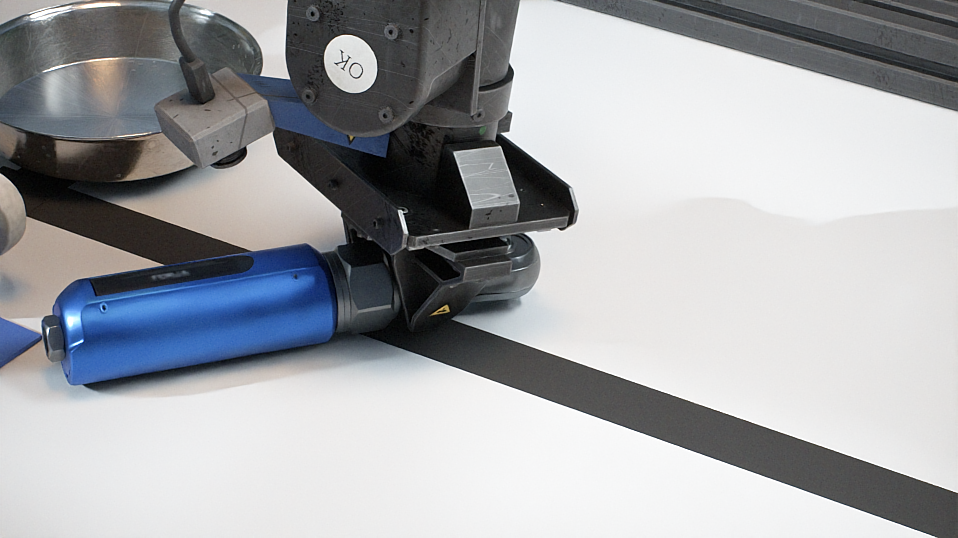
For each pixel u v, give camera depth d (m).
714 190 1.123
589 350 1.005
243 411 0.963
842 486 0.926
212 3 1.289
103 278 0.965
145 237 1.078
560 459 0.938
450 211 0.956
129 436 0.947
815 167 1.144
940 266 1.068
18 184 1.117
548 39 1.258
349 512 0.907
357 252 0.998
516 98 1.200
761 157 1.152
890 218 1.104
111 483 0.920
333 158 0.967
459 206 0.949
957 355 1.006
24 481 0.920
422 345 1.006
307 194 1.114
